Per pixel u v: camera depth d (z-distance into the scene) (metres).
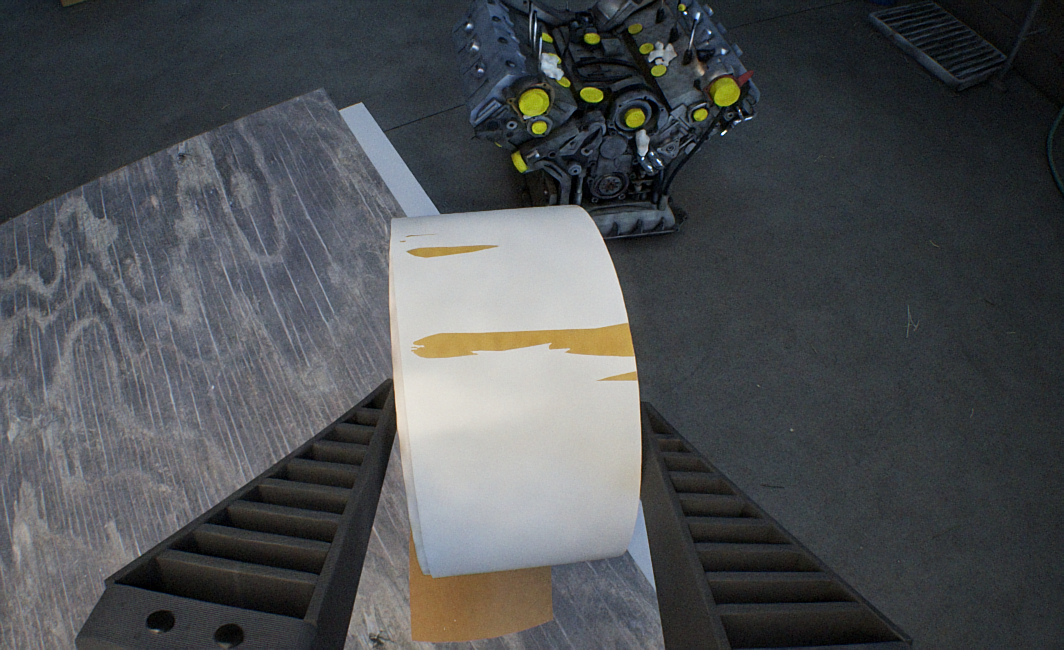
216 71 2.217
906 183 1.909
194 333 0.582
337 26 2.363
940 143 2.037
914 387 1.491
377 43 2.287
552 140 1.421
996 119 2.148
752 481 1.366
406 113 2.049
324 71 2.192
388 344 0.577
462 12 2.407
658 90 1.500
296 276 0.619
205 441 0.521
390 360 0.567
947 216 1.832
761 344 1.565
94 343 0.574
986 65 2.279
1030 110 2.207
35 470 0.499
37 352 0.567
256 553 0.115
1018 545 1.246
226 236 0.649
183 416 0.534
